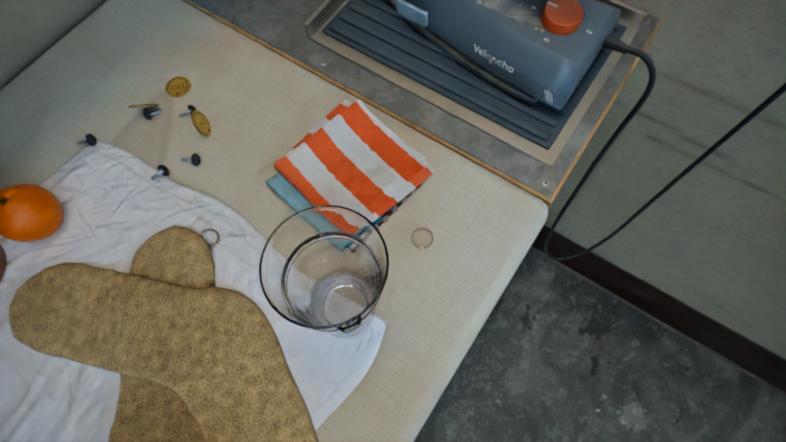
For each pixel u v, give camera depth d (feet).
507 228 1.554
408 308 1.465
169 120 1.767
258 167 1.677
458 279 1.495
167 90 1.813
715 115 2.206
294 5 2.026
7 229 1.476
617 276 4.014
